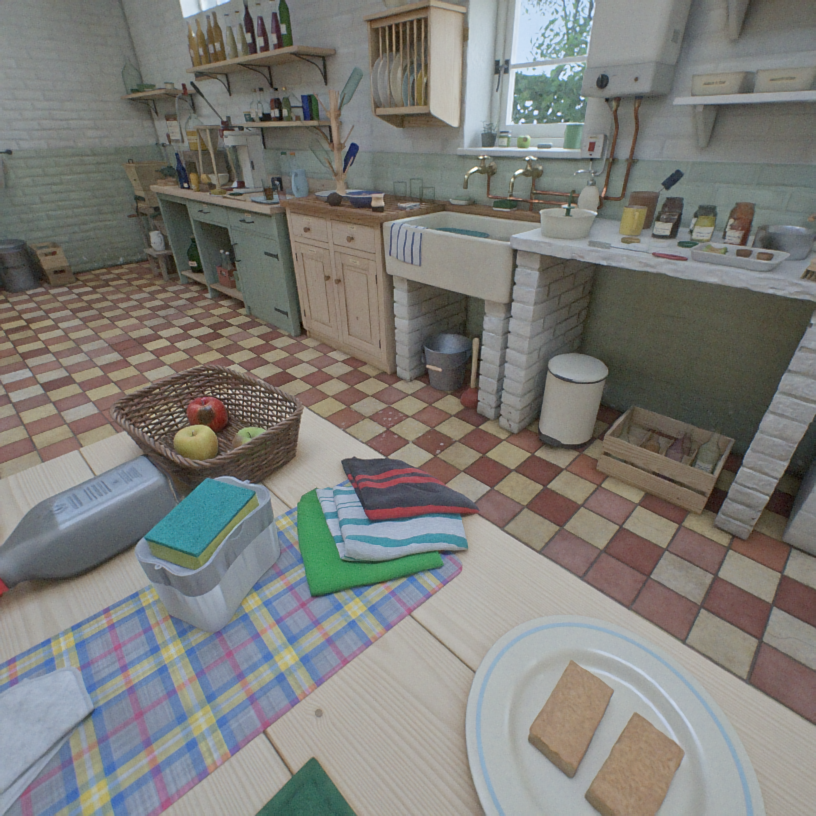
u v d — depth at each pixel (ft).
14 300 13.137
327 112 8.150
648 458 5.686
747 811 1.151
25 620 1.711
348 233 7.944
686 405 6.795
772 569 4.885
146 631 1.662
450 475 6.267
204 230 12.254
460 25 6.845
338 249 8.315
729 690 1.463
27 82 13.106
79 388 8.559
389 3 6.996
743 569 4.880
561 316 6.659
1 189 13.513
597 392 6.283
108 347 10.170
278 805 1.221
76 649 1.608
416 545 1.872
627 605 4.537
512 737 1.324
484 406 7.382
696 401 6.666
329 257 8.602
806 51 4.605
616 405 7.587
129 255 16.478
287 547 1.985
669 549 5.124
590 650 1.521
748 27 4.819
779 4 4.603
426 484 2.208
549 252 5.364
